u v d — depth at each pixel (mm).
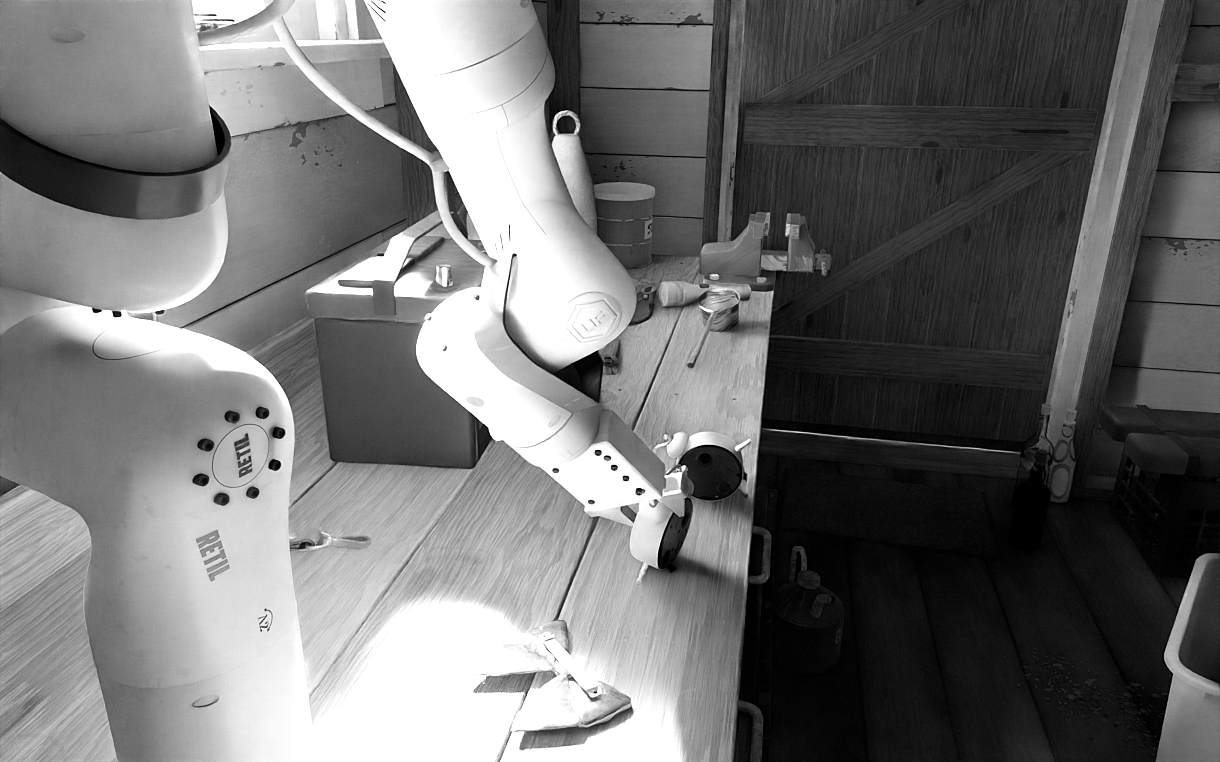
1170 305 2566
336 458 990
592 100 2657
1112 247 2529
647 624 734
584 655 698
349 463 994
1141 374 2649
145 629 415
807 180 2805
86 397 387
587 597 766
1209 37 2322
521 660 680
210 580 417
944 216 2750
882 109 2674
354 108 545
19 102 337
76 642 711
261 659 451
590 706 637
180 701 432
